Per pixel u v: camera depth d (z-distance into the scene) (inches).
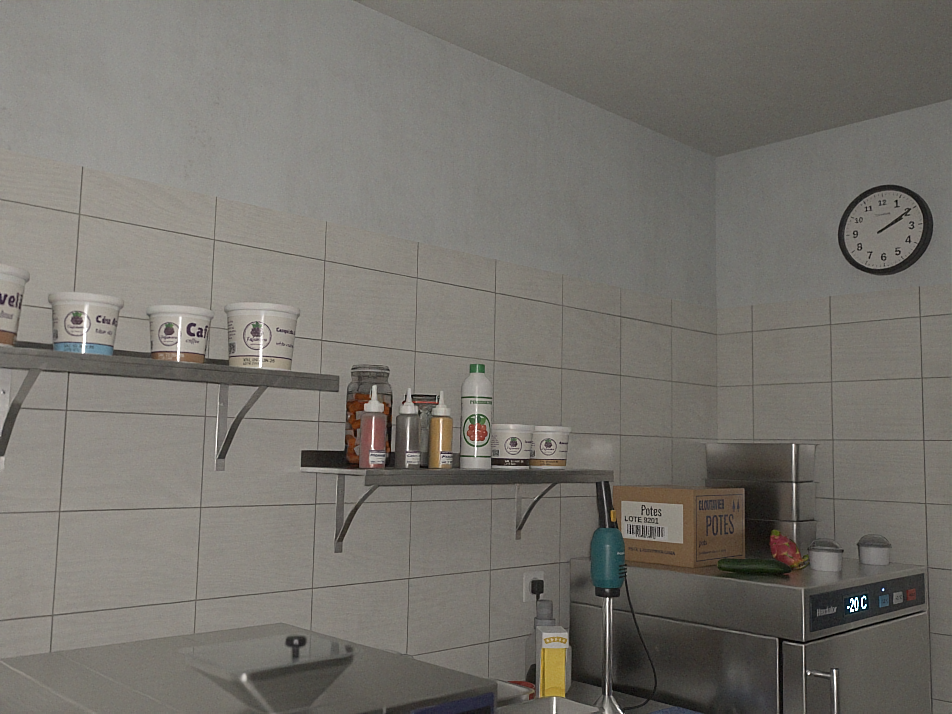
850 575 98.23
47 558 70.38
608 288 120.76
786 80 111.93
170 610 76.87
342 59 92.83
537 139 112.77
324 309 89.46
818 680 88.96
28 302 70.56
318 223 89.59
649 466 124.61
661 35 100.63
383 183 95.53
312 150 89.62
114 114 76.15
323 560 87.62
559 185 115.13
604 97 118.43
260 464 83.57
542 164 113.13
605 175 121.80
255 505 82.96
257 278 84.53
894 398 118.56
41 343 70.87
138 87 77.73
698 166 137.75
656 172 130.03
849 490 121.77
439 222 100.65
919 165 118.82
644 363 125.26
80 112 74.21
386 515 93.16
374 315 93.66
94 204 74.54
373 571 91.61
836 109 120.88
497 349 105.70
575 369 115.10
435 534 97.51
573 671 107.42
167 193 78.95
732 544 108.13
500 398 105.55
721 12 95.15
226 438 79.69
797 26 97.89
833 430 124.05
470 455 91.57
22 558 69.14
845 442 122.71
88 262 73.92
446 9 95.72
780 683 89.33
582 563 107.84
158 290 77.86
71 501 71.87
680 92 116.29
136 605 74.91
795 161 131.51
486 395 92.47
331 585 88.07
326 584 87.69
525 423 108.19
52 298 66.16
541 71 110.76
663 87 114.82
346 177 92.27
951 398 113.55
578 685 102.45
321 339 89.00
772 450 113.72
